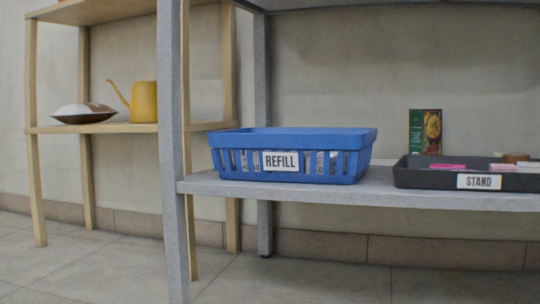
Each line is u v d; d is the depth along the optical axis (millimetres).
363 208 1207
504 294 913
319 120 1229
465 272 1080
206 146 1375
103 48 1500
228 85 1281
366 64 1161
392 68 1135
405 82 1126
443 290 981
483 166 842
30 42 1258
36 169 1316
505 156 756
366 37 1152
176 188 832
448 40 1068
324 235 1247
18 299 919
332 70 1198
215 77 1337
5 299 908
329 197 719
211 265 1226
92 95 1541
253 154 864
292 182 798
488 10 1015
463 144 1084
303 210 1276
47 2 1605
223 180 841
